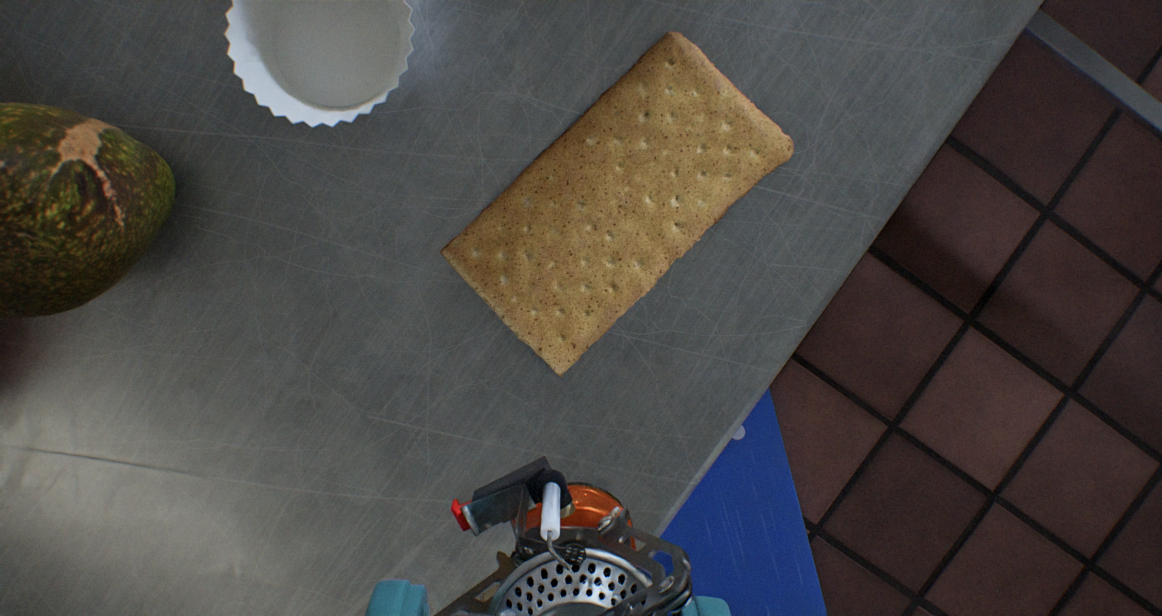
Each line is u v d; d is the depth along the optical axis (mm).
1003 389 1368
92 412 444
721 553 1367
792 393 1363
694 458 450
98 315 440
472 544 452
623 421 448
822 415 1367
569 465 449
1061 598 1397
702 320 444
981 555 1388
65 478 446
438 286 441
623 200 434
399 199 438
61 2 428
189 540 450
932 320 1358
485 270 436
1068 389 1371
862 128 438
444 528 451
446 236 439
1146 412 1374
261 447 446
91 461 446
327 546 451
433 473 448
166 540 449
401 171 437
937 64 436
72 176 363
